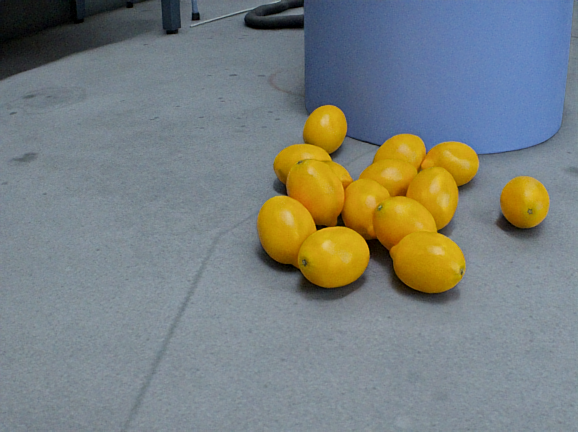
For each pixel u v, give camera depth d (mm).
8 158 1006
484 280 695
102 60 1502
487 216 817
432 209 753
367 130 1014
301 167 739
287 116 1130
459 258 649
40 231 798
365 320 641
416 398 544
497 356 586
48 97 1274
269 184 902
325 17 998
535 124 996
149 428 515
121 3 2104
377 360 589
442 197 754
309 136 957
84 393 548
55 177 937
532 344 598
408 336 618
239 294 682
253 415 530
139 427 515
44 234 791
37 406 530
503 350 593
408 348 602
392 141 873
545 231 782
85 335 620
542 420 511
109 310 656
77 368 577
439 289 655
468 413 525
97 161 983
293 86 1275
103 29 1811
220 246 764
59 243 772
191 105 1191
